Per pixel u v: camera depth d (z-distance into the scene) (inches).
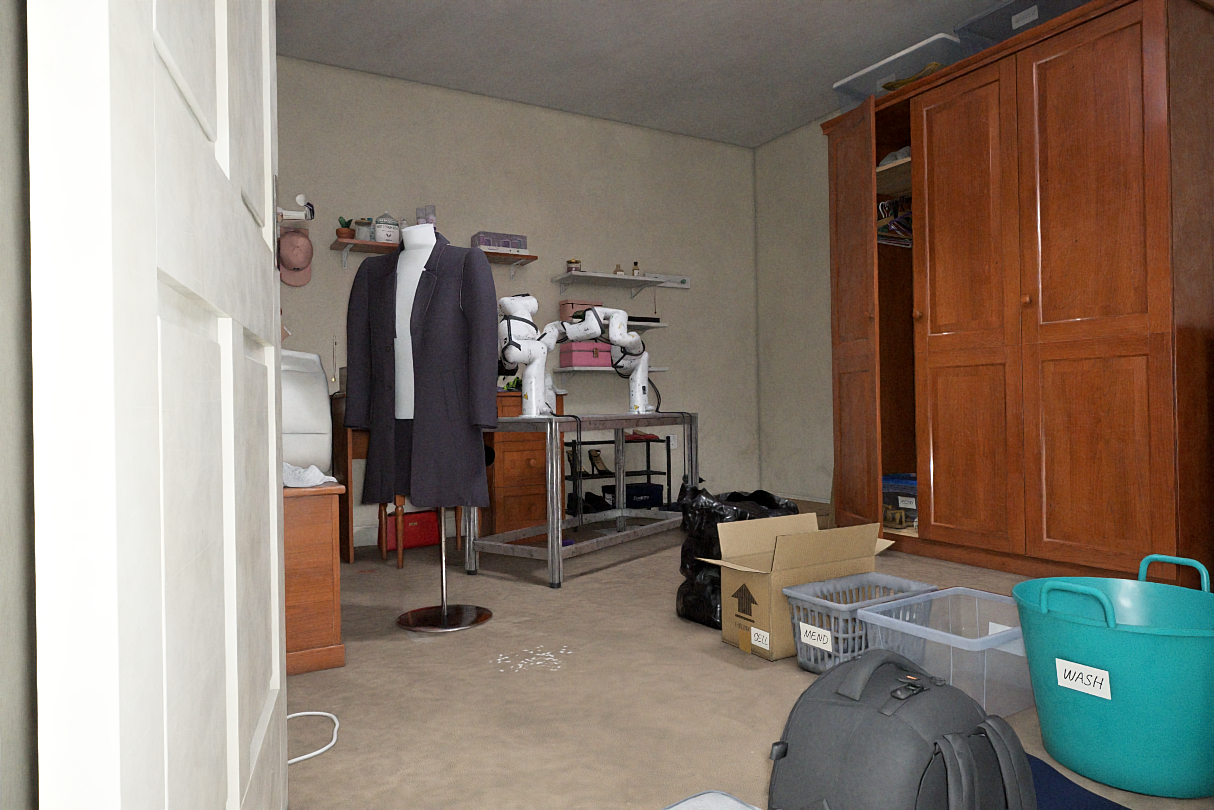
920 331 128.23
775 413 194.45
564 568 124.93
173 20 24.18
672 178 187.38
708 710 65.73
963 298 121.18
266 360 46.87
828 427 178.64
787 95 166.08
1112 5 100.89
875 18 133.46
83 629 16.94
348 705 68.28
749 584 80.60
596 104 169.16
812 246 182.33
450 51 142.93
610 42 140.52
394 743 60.31
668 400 186.01
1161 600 59.47
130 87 18.78
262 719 42.21
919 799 30.97
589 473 174.96
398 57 144.99
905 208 155.75
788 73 155.04
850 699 34.52
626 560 130.54
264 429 43.82
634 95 164.64
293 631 76.61
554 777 54.29
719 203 194.50
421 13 129.07
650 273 183.86
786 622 78.80
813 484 183.12
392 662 79.74
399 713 66.27
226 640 32.29
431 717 65.28
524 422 114.92
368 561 133.66
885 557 129.20
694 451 146.22
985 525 118.58
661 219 185.63
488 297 88.45
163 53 23.44
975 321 119.47
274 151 48.92
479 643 85.69
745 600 81.23
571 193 173.51
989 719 32.86
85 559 16.96
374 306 91.59
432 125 157.70
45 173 16.80
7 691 22.84
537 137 169.47
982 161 118.00
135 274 18.93
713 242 193.40
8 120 24.22
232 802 32.31
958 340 122.02
